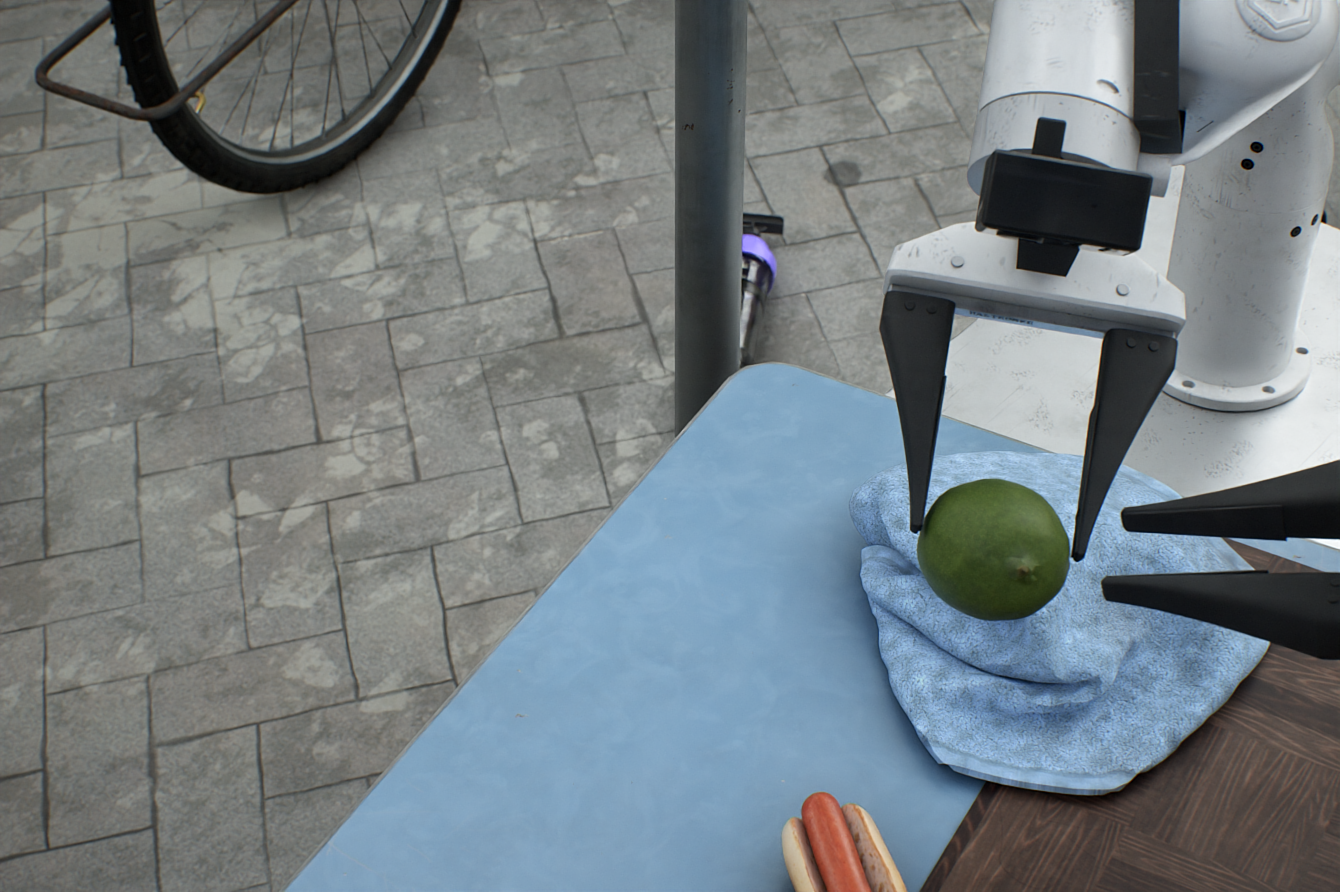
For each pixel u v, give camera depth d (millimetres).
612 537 1258
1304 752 1132
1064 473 1251
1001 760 1121
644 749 1138
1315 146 1455
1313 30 1025
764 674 1177
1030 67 1013
